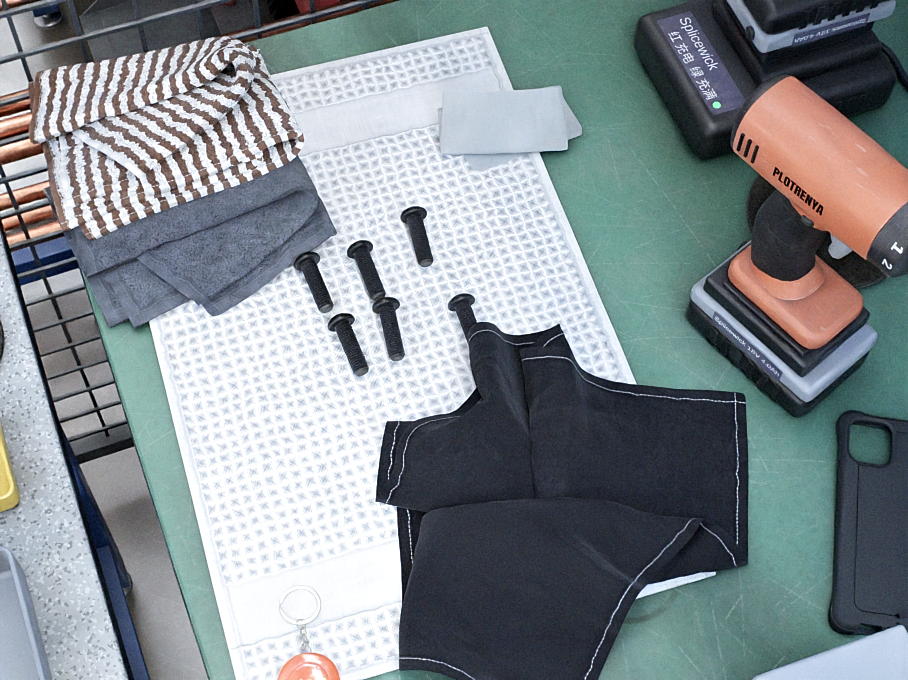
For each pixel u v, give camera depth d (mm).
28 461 1034
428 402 1037
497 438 986
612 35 1212
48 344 1996
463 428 986
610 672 947
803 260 969
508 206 1121
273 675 938
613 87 1185
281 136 1075
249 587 967
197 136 1087
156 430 1026
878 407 1046
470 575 959
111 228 1067
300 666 932
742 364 1048
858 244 880
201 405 1033
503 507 961
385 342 1061
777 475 1018
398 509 995
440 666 920
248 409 1032
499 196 1126
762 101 894
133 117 1102
